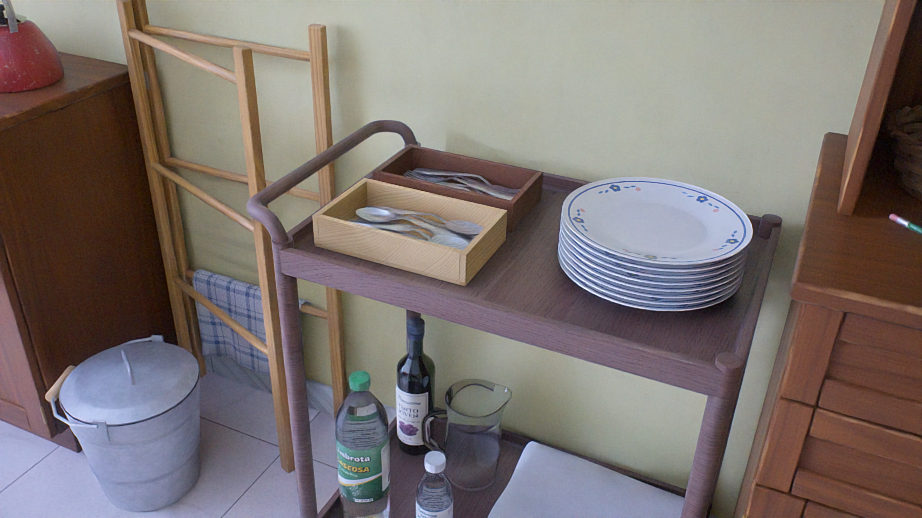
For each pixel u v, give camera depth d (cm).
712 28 118.8
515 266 115.3
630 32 124.1
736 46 118.5
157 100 168.1
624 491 143.6
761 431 111.9
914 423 84.2
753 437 147.1
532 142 139.4
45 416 168.6
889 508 89.8
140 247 182.3
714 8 117.4
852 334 82.7
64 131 156.6
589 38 127.1
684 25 120.3
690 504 102.9
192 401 161.2
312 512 139.7
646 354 95.6
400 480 158.6
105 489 165.0
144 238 182.8
